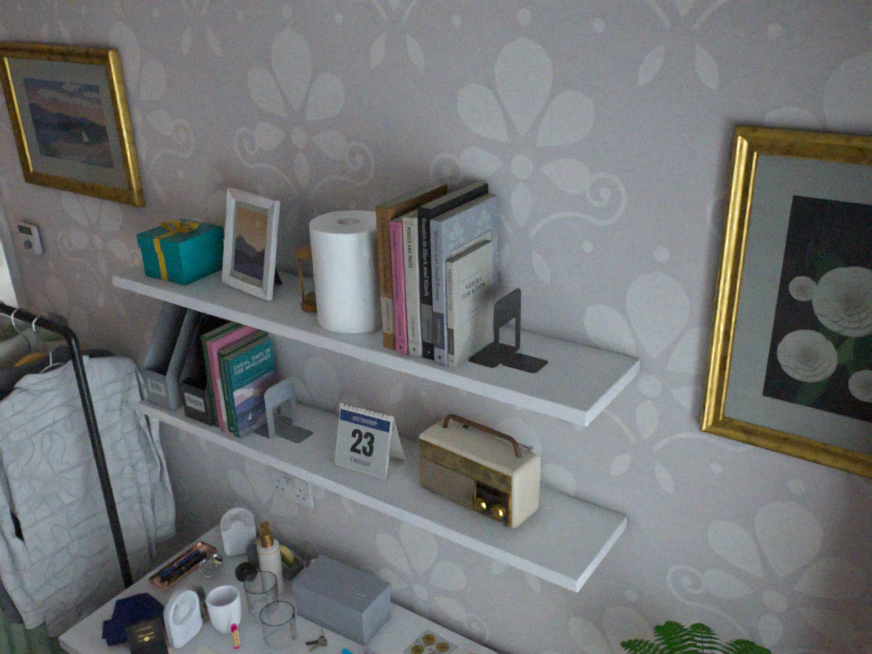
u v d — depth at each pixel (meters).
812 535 1.441
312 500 2.219
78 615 2.329
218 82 1.858
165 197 2.111
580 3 1.336
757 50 1.214
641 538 1.652
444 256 1.420
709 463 1.505
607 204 1.435
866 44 1.135
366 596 2.018
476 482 1.618
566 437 1.666
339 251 1.571
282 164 1.838
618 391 1.445
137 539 2.452
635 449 1.584
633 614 1.734
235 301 1.805
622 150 1.384
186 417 2.046
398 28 1.544
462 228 1.448
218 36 1.808
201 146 1.966
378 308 1.638
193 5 1.816
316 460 1.859
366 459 1.800
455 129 1.553
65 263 2.493
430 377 1.511
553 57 1.394
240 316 1.758
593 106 1.385
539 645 1.929
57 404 2.145
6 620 2.489
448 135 1.567
